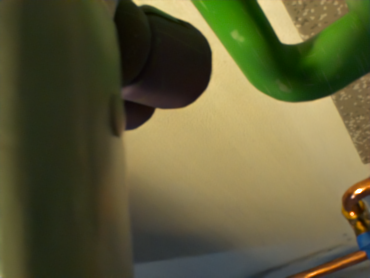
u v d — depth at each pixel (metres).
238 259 0.547
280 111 0.335
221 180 0.399
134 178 0.377
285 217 0.475
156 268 0.534
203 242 0.494
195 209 0.433
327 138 0.371
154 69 0.062
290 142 0.368
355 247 0.580
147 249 0.489
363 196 0.383
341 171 0.417
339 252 0.584
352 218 0.409
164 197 0.408
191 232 0.470
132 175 0.374
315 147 0.379
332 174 0.419
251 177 0.402
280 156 0.382
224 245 0.508
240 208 0.444
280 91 0.166
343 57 0.161
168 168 0.373
